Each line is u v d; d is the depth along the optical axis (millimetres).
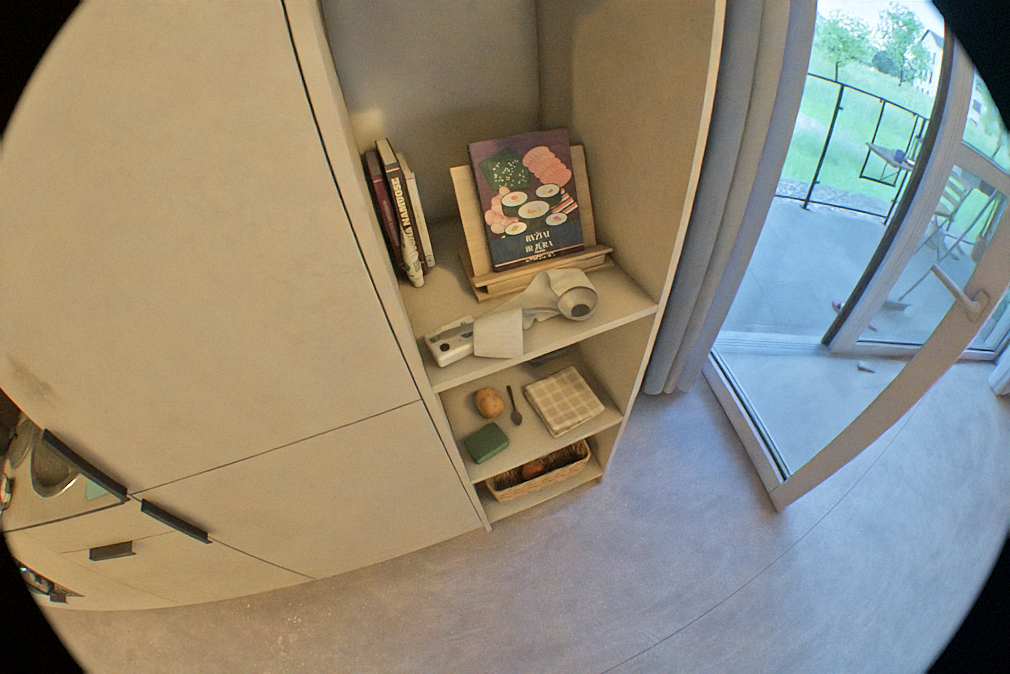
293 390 459
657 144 502
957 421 1149
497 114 767
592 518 1223
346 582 1102
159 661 765
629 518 1207
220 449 475
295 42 218
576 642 942
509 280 678
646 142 522
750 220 923
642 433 1432
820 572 935
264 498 602
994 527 674
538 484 1131
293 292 369
